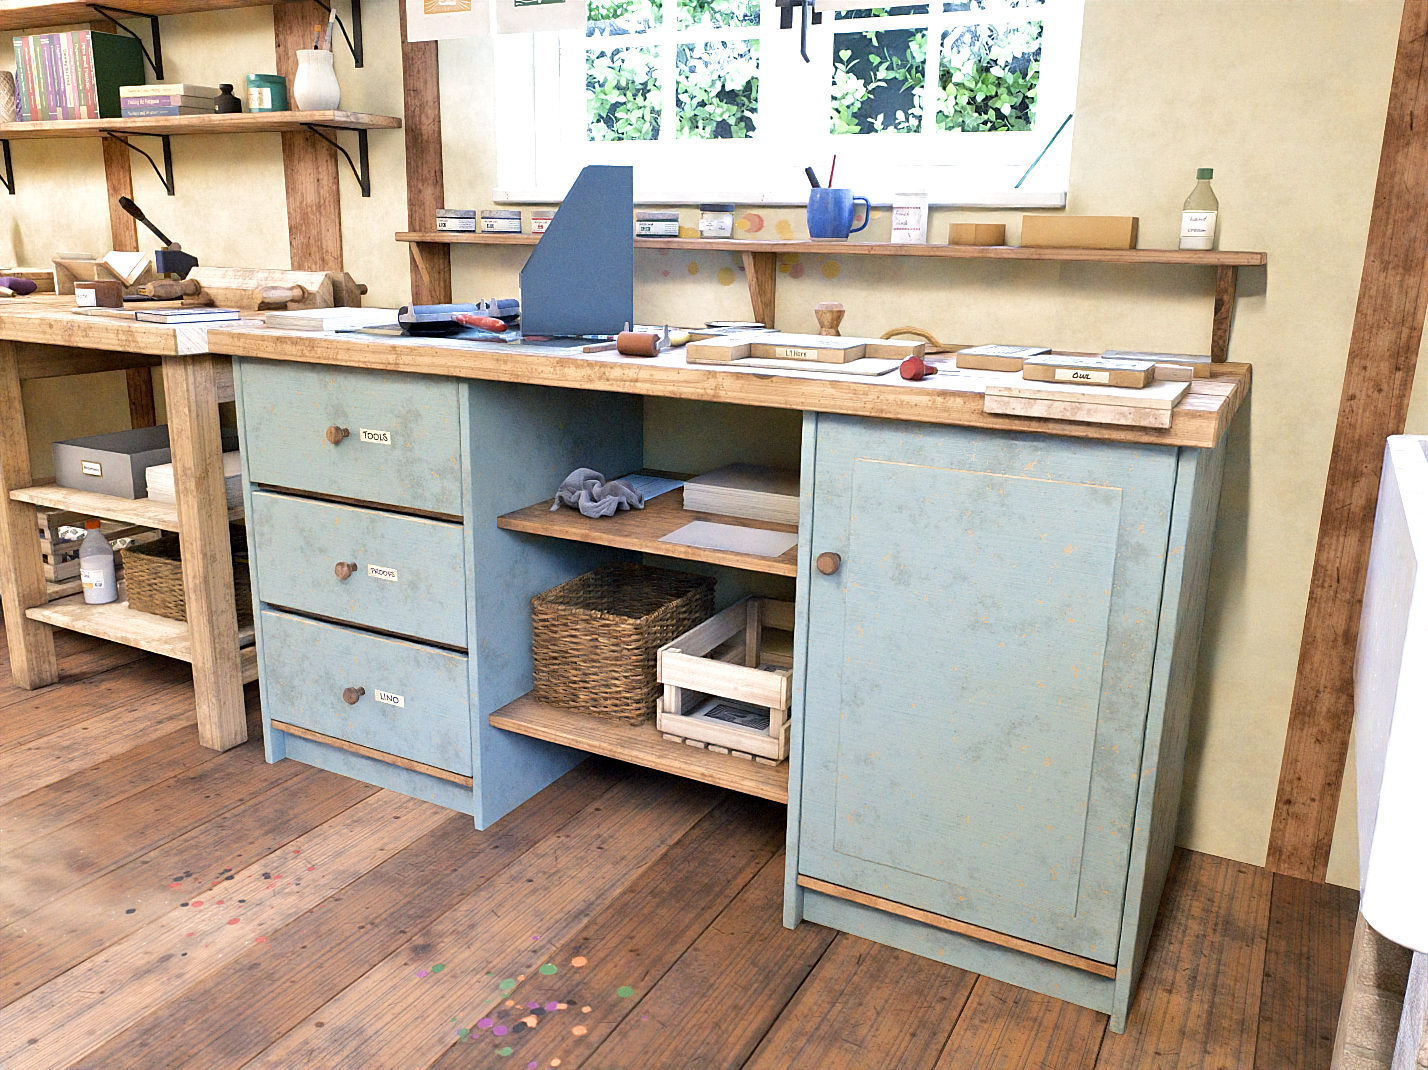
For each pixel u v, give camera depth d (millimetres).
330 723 2243
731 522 2009
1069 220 1853
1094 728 1526
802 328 2232
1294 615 1927
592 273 1960
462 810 2172
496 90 2446
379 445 2027
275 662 2281
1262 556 1931
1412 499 911
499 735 2116
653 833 2114
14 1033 1569
